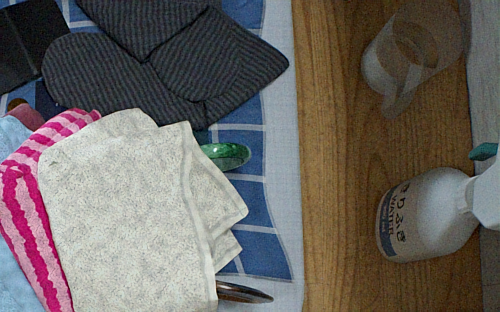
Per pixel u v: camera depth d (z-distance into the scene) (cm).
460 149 66.6
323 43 67.7
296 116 63.6
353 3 68.2
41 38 63.3
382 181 66.2
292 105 63.6
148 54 62.0
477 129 66.0
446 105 67.1
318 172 66.3
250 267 61.8
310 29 67.9
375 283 65.1
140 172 54.3
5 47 63.0
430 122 66.9
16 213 53.1
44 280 54.2
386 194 64.6
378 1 68.3
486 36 63.7
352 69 67.5
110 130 56.7
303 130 66.8
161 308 53.3
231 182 62.7
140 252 53.2
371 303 64.9
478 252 65.4
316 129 66.8
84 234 51.8
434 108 67.0
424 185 56.3
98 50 63.7
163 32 62.1
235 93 62.2
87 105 63.1
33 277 54.2
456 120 66.9
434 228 54.7
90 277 52.7
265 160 62.9
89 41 63.7
